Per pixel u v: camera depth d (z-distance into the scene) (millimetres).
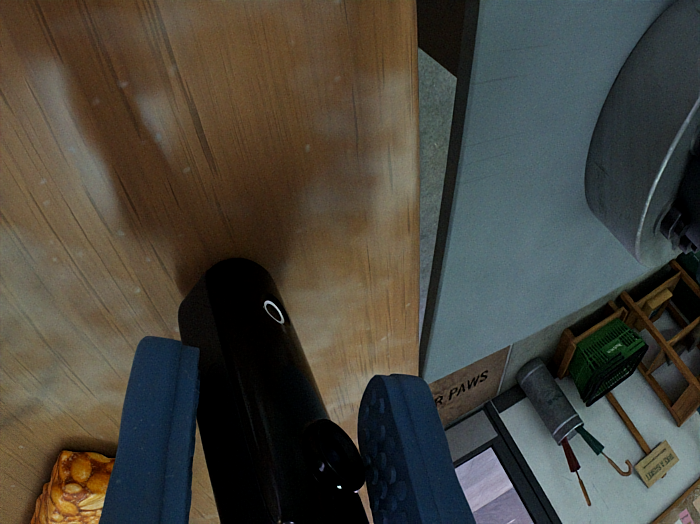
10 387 101
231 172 93
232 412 79
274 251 111
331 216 111
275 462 72
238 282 99
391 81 94
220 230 100
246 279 101
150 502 54
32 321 92
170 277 102
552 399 2555
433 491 71
